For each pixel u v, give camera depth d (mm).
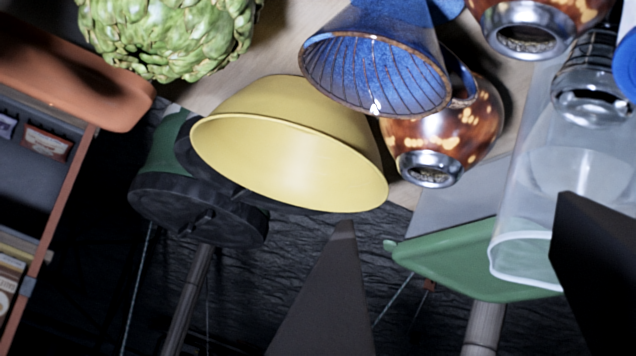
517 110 699
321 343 78
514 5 430
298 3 647
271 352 77
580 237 100
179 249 4643
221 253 4469
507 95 682
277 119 692
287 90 725
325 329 80
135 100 706
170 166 1871
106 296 6630
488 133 628
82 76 694
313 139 846
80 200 4323
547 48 457
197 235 2103
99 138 3408
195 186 1839
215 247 3996
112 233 4750
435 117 615
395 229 3399
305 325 81
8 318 2188
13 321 1907
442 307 4230
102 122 774
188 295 2743
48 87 736
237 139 830
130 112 730
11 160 2284
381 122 651
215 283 5135
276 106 707
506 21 434
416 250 815
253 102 715
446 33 627
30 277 1939
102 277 5982
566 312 3759
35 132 2103
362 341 78
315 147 847
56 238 5283
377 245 3640
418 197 926
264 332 6101
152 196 1917
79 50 669
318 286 87
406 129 625
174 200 1898
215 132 803
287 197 856
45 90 745
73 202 4390
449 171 625
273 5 659
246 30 574
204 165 1643
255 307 5427
